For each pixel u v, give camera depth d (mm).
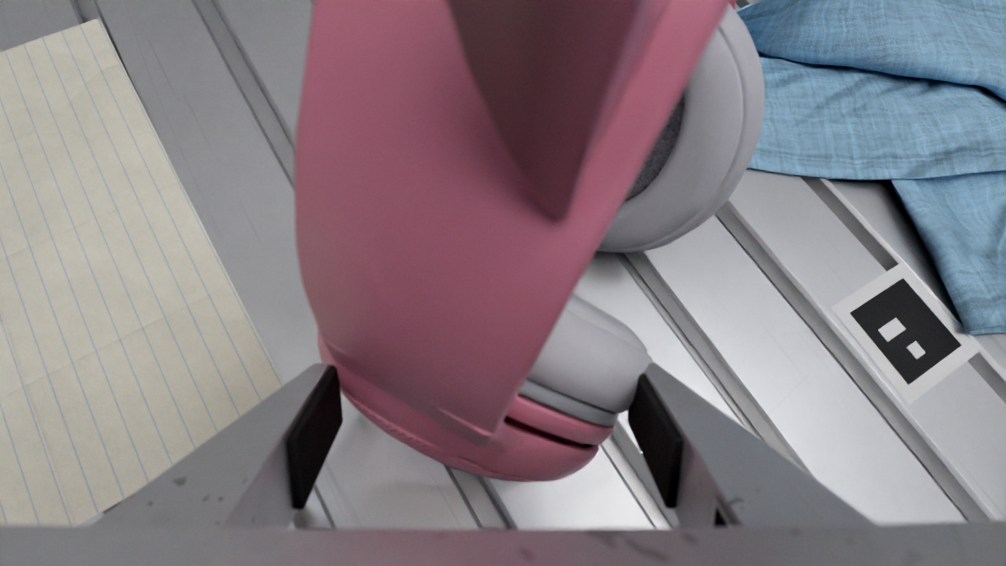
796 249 244
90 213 222
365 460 193
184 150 238
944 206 256
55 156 231
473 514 189
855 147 263
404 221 59
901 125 264
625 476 210
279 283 217
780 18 262
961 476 208
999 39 279
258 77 258
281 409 113
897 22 271
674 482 107
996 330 234
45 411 190
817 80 279
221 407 196
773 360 221
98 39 258
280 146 257
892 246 249
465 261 59
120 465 185
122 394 194
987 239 252
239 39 266
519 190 52
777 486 89
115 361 199
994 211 257
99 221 221
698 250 239
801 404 215
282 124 251
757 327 226
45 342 199
